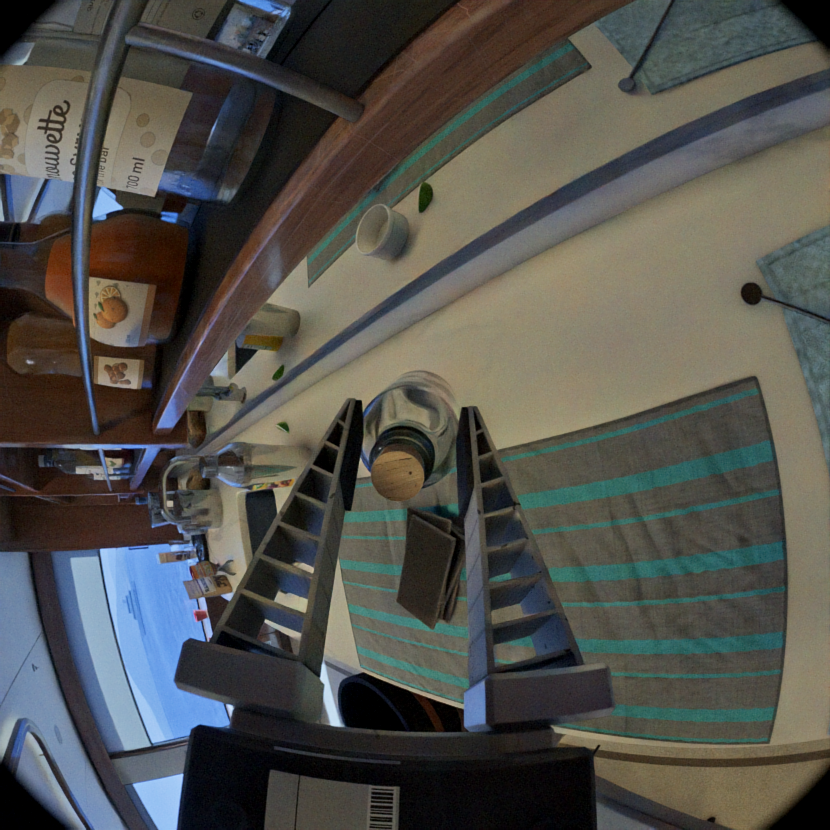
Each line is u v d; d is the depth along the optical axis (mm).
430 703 1367
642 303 335
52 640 1666
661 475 319
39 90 62
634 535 334
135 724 1929
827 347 200
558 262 402
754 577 240
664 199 308
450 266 440
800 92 140
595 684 60
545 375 416
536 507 417
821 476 205
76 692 1628
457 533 480
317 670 75
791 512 224
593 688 59
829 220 184
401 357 588
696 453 295
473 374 489
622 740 300
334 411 721
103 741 1653
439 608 480
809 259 205
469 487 103
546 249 410
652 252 324
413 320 557
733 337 270
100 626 2087
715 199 268
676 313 310
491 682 61
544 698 58
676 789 777
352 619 673
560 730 359
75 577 2076
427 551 493
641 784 888
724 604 257
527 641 410
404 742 55
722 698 233
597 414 371
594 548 363
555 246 404
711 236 277
